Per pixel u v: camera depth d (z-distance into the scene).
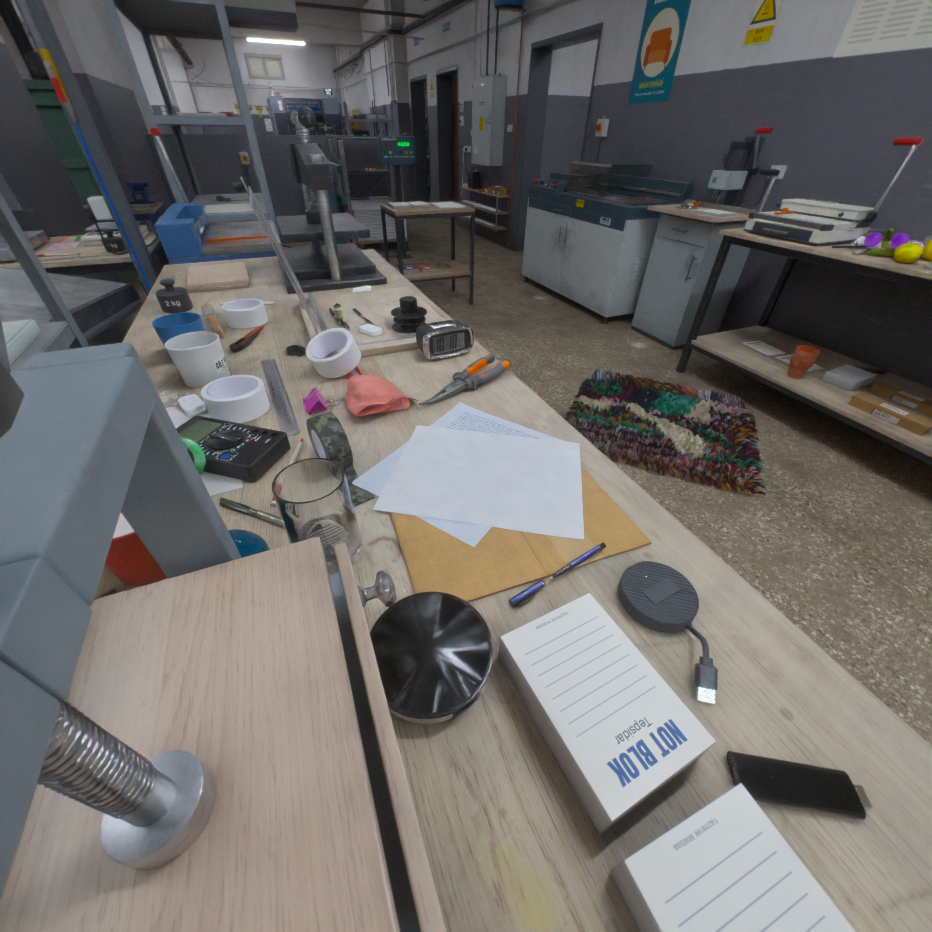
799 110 2.551
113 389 0.209
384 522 0.548
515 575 0.480
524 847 0.300
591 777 0.299
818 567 1.611
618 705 0.337
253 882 0.195
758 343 2.721
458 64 6.105
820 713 0.372
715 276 2.512
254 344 0.997
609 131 3.898
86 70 3.550
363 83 10.581
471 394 0.818
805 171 2.595
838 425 2.406
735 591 0.470
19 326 0.858
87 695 0.259
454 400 0.799
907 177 2.198
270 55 11.855
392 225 5.572
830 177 2.490
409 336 0.993
